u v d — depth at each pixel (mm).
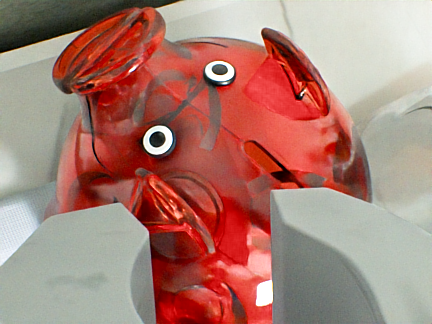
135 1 385
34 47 322
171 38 339
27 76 319
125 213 166
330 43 360
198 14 345
